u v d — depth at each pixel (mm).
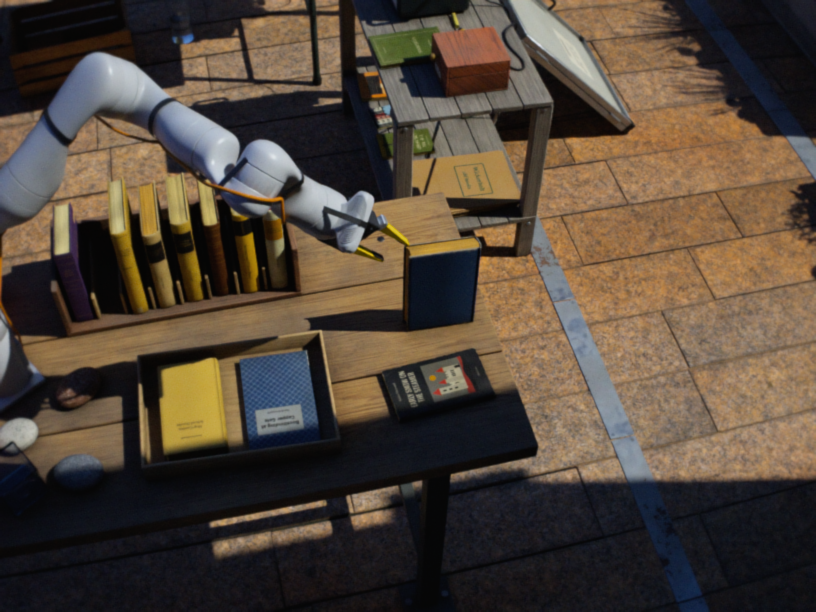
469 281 1831
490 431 1774
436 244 1773
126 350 1866
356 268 2007
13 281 1968
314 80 3546
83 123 1443
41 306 1928
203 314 1925
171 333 1894
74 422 1761
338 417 1785
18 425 1717
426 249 1764
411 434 1766
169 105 1434
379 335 1903
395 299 1959
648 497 2545
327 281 1984
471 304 1884
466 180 2979
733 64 3722
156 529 1661
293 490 1690
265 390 1796
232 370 1837
